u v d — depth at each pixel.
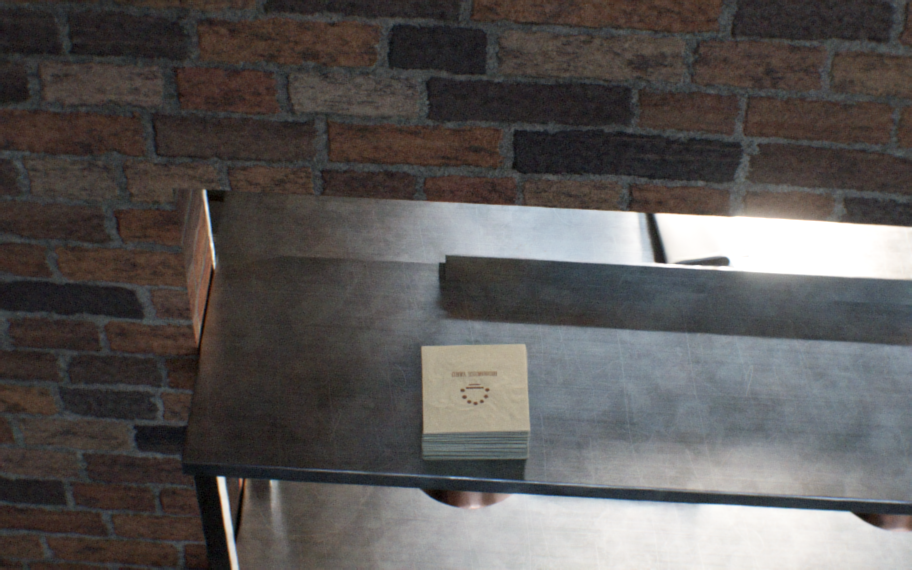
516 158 2.292
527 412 2.475
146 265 2.474
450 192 2.342
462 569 2.980
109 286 2.510
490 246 3.347
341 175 2.329
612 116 2.231
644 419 2.542
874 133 2.230
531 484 2.487
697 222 3.314
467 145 2.279
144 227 2.418
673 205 2.339
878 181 2.289
